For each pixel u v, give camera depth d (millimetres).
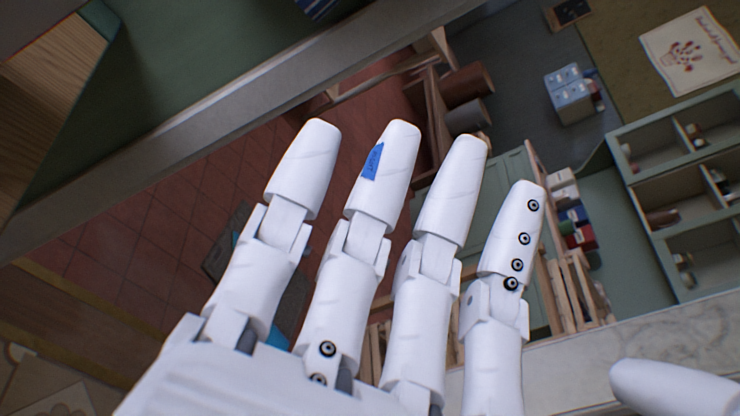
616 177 3422
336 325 116
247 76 687
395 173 145
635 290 2948
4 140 457
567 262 1929
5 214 435
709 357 1395
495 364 127
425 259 143
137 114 740
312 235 2439
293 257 125
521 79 4485
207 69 691
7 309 1198
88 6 600
